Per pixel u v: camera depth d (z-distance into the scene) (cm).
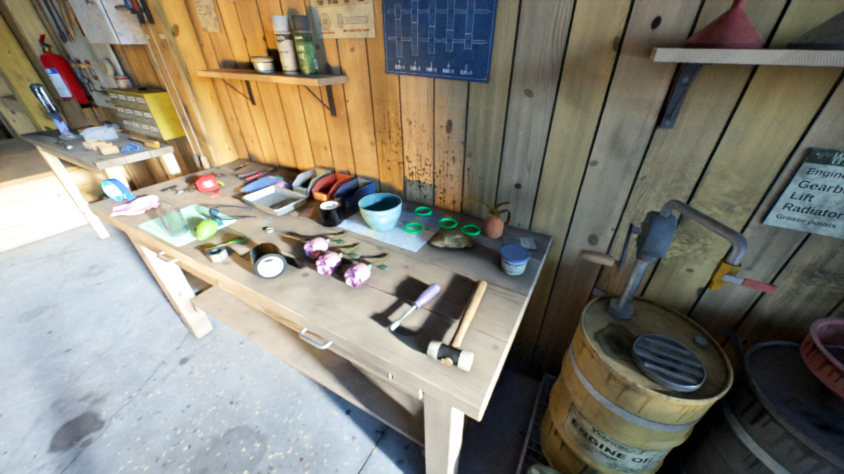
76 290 215.0
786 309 92.1
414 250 107.8
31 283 220.9
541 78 94.1
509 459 129.1
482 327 79.0
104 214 129.8
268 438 135.5
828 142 72.2
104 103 242.2
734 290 96.3
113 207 134.7
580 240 112.5
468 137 114.5
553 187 108.1
